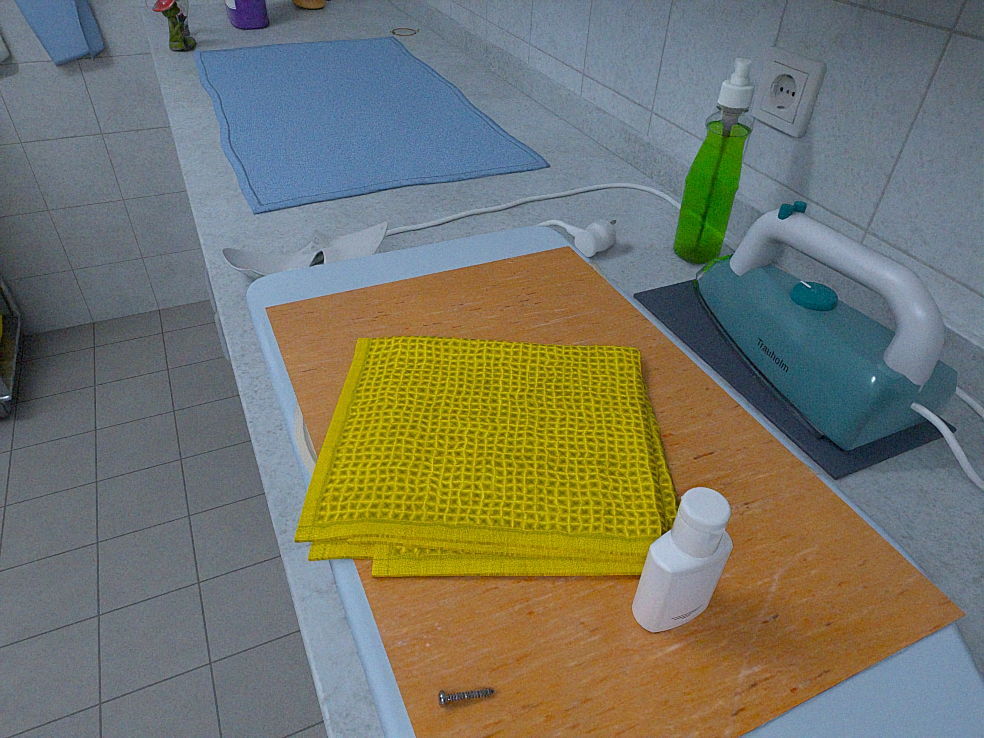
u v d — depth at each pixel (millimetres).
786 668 344
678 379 519
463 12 1528
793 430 606
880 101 688
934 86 636
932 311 530
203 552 1560
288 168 1010
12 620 1416
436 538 384
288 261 806
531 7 1258
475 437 447
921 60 642
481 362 507
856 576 387
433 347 516
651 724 320
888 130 687
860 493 557
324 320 563
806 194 797
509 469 426
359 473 423
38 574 1502
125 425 1868
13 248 1998
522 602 367
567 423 461
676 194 986
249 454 1800
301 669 1356
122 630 1407
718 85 882
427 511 399
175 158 2037
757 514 420
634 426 460
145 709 1287
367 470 423
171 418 1895
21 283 2064
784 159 814
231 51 1471
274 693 1318
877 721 326
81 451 1788
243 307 734
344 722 404
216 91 1264
